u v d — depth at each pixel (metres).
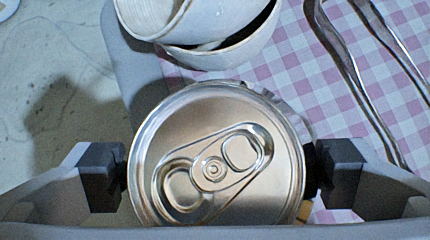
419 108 0.200
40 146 0.333
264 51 0.223
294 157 0.089
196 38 0.135
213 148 0.091
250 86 0.101
